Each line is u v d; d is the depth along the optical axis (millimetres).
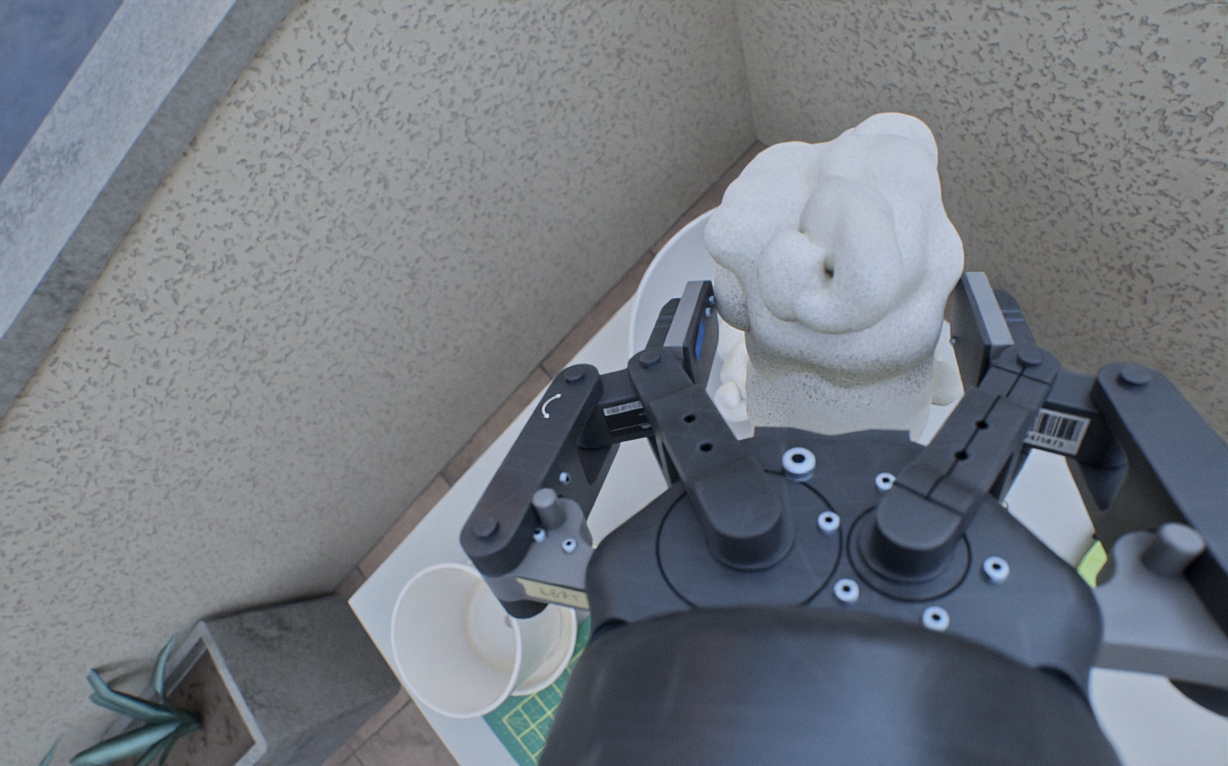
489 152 838
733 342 475
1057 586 73
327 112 614
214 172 571
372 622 657
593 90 879
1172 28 456
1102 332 831
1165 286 662
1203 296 631
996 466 85
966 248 988
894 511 82
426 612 545
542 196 999
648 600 91
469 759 593
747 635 56
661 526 102
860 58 798
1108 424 95
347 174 697
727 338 479
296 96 574
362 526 1439
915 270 123
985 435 91
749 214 137
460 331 1133
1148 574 77
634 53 872
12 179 558
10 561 732
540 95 816
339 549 1440
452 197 857
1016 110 641
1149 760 399
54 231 512
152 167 510
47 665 941
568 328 1434
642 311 494
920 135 146
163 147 504
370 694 1370
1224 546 70
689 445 107
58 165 528
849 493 97
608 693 61
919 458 91
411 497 1516
